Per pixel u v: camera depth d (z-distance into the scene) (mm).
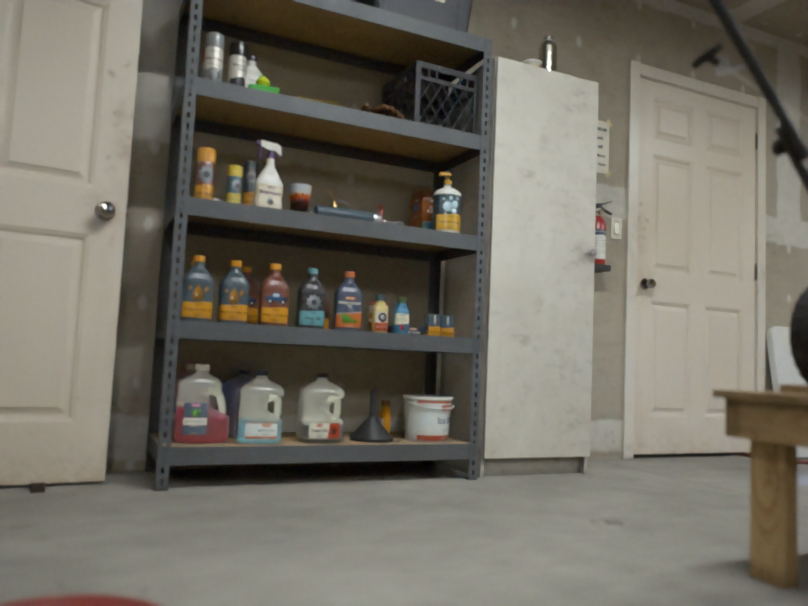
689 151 3895
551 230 2965
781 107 1480
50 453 2217
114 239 2344
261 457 2370
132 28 2407
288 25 2796
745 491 2730
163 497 2131
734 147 4056
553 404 2919
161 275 2657
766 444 1555
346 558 1569
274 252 2855
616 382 3581
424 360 3119
